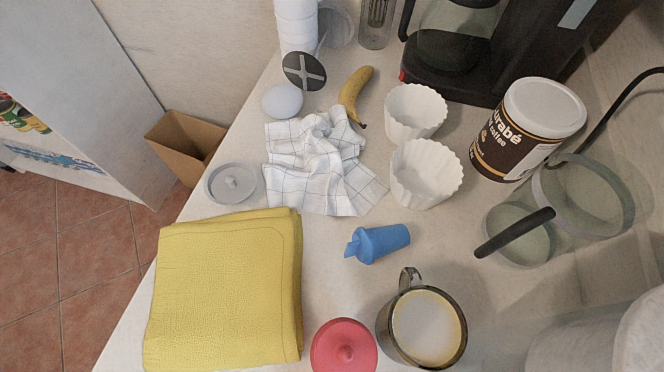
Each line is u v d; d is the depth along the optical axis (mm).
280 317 348
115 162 1123
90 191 1484
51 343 1131
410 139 479
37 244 1337
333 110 512
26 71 763
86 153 995
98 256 1314
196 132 1328
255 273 378
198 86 1125
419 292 304
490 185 472
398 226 399
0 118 1087
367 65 571
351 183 469
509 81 488
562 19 386
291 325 340
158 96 1254
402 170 482
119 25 957
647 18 397
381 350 353
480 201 457
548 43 418
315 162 451
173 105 1283
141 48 1026
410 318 291
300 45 550
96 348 1127
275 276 373
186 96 1201
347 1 699
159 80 1156
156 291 369
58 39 820
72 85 893
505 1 607
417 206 423
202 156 1551
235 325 344
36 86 795
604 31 484
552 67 446
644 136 364
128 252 1326
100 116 1014
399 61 626
